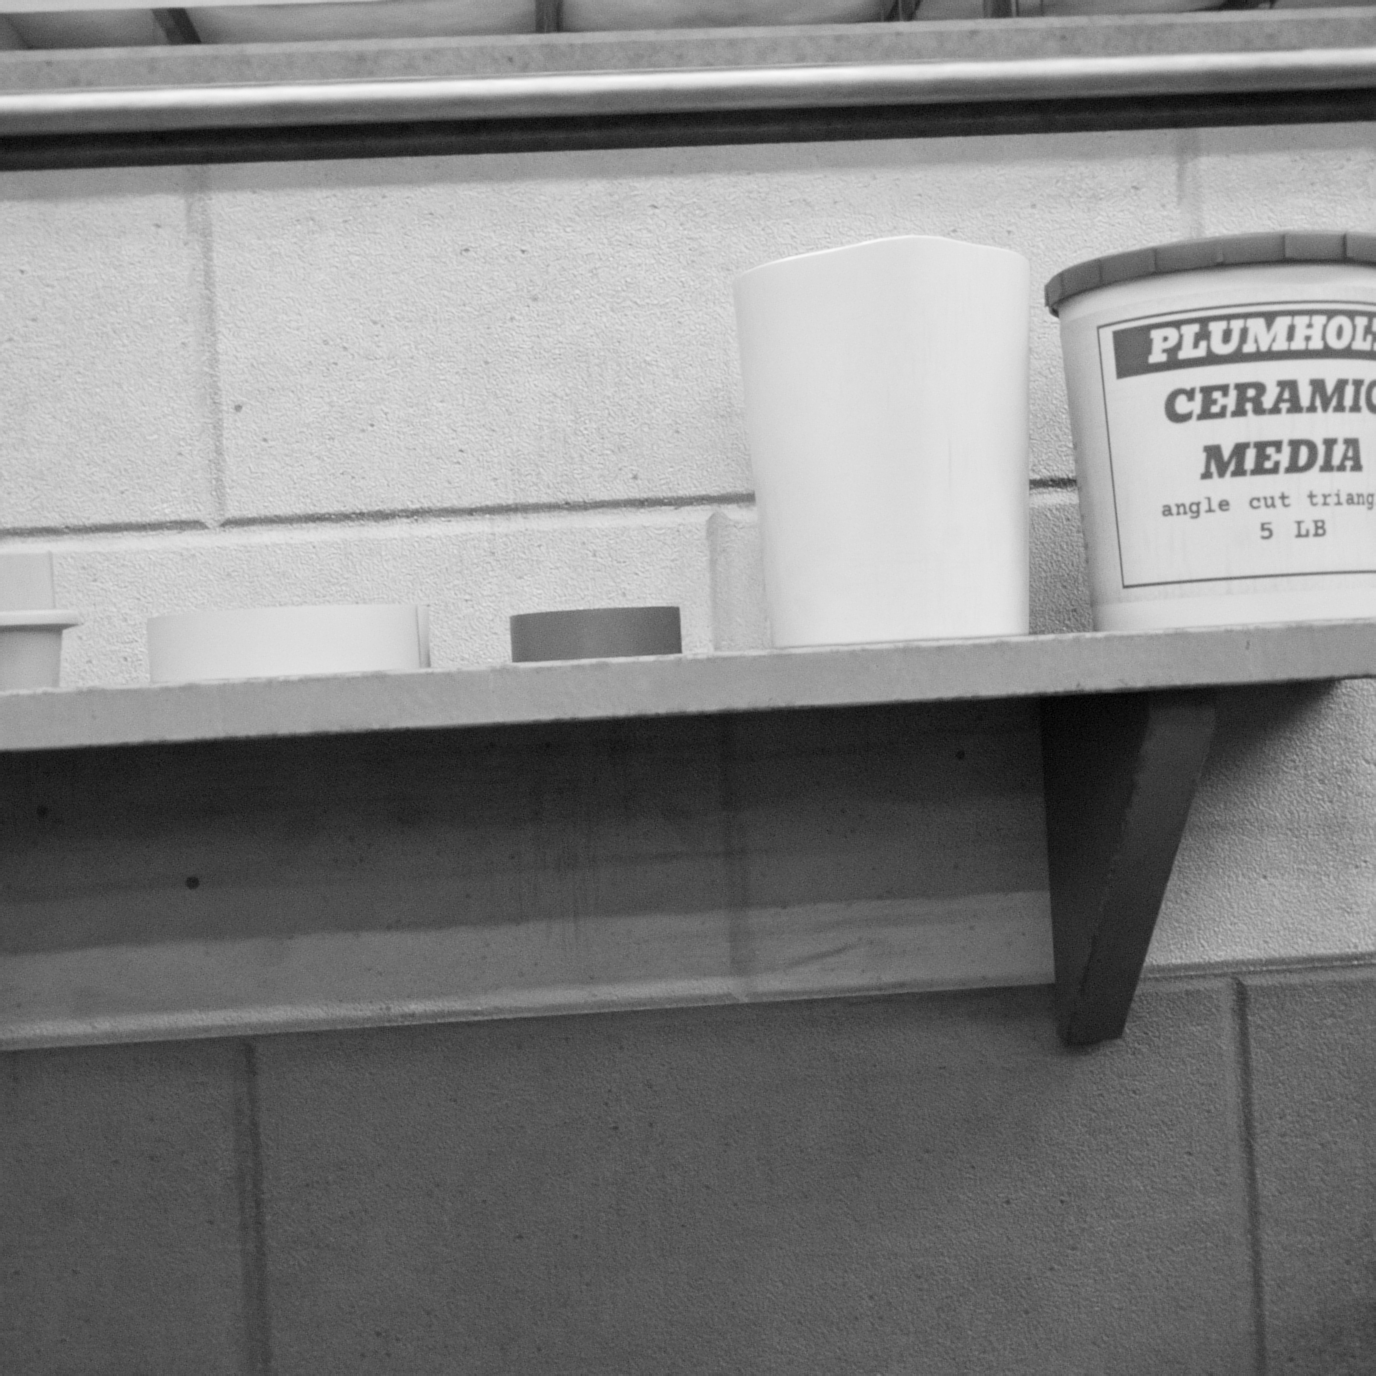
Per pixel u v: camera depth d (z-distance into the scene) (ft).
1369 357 2.474
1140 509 2.511
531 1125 2.879
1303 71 2.895
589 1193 2.883
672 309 2.900
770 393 2.497
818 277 2.432
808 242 2.913
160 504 2.852
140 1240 2.842
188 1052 2.849
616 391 2.894
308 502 2.865
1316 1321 2.949
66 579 2.843
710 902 2.897
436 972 2.872
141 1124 2.844
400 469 2.874
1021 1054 2.924
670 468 2.898
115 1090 2.842
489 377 2.883
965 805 2.922
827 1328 2.903
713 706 2.274
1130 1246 2.932
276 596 2.861
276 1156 2.855
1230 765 2.947
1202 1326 2.938
